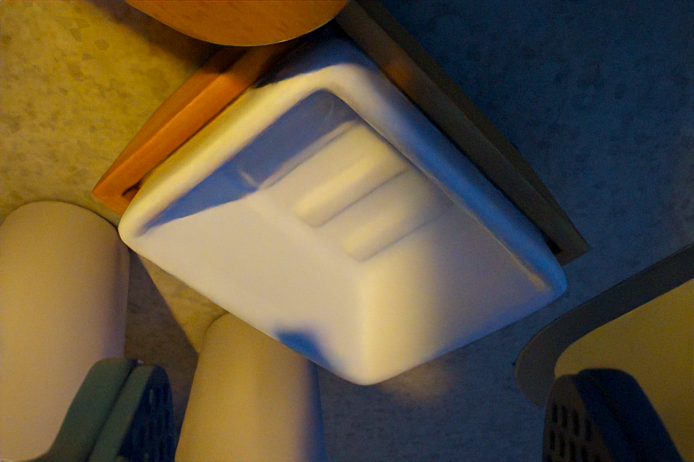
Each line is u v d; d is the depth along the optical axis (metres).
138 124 0.231
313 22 0.124
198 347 0.326
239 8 0.122
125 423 0.088
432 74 0.177
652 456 0.081
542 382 0.339
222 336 0.294
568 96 0.220
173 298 0.299
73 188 0.253
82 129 0.233
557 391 0.102
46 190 0.254
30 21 0.204
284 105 0.155
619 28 0.202
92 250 0.248
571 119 0.226
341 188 0.211
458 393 0.351
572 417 0.094
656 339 0.455
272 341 0.289
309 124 0.195
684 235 0.265
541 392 0.346
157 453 0.099
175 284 0.292
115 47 0.210
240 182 0.213
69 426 0.088
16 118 0.231
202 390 0.280
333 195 0.213
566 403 0.098
